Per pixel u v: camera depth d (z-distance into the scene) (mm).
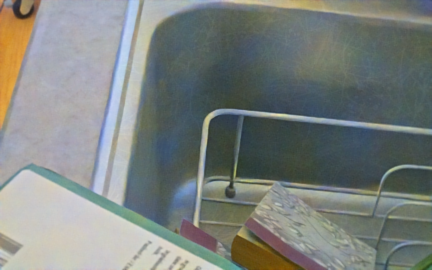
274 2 864
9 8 2336
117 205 398
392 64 890
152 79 829
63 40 811
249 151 961
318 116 931
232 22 873
